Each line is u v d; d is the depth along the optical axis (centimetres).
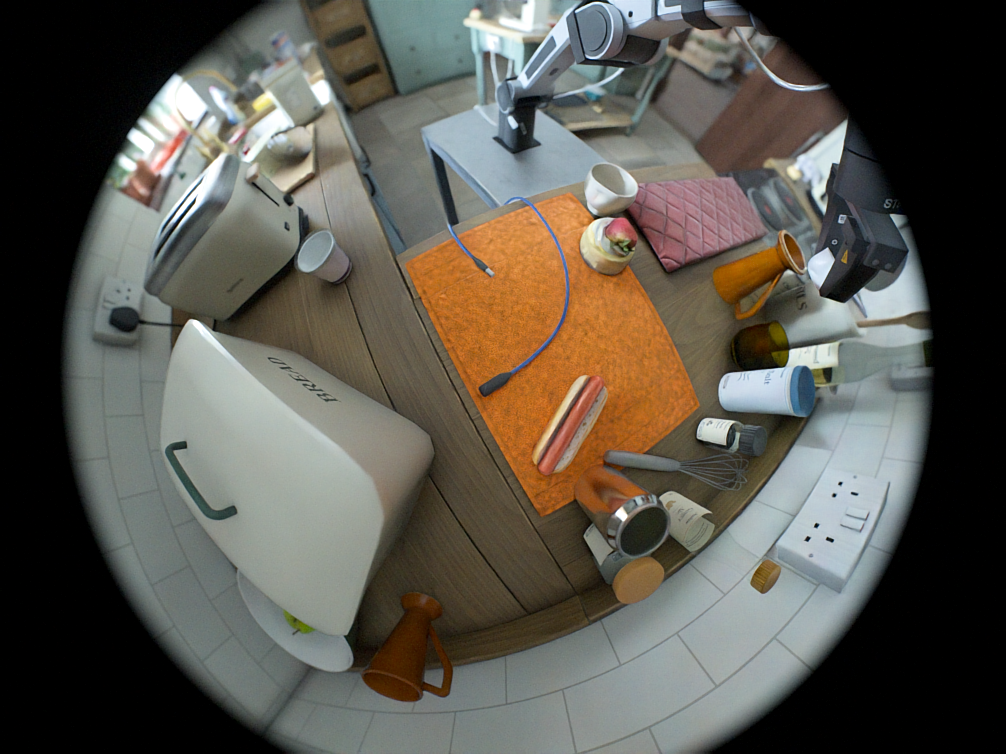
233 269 21.9
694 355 29.1
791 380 15.8
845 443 12.9
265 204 20.8
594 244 26.3
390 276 30.5
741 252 30.9
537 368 28.8
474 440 28.5
